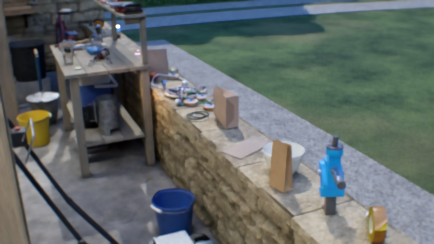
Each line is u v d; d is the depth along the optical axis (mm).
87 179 3496
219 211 2661
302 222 1832
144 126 3584
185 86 3449
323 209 1906
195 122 2852
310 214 1885
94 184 3423
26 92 5249
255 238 2258
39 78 4871
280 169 2042
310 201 1979
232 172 2423
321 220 1842
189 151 2996
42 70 5306
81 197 3247
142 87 3467
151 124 3588
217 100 2799
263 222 2167
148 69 3441
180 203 2903
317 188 2081
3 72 4020
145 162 3755
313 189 2074
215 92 2822
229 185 2483
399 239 1704
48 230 2869
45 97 4466
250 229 2284
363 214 1874
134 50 4735
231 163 2339
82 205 3147
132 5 3328
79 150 3429
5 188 1480
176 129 3174
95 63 3498
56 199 3224
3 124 1416
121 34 5576
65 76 3202
